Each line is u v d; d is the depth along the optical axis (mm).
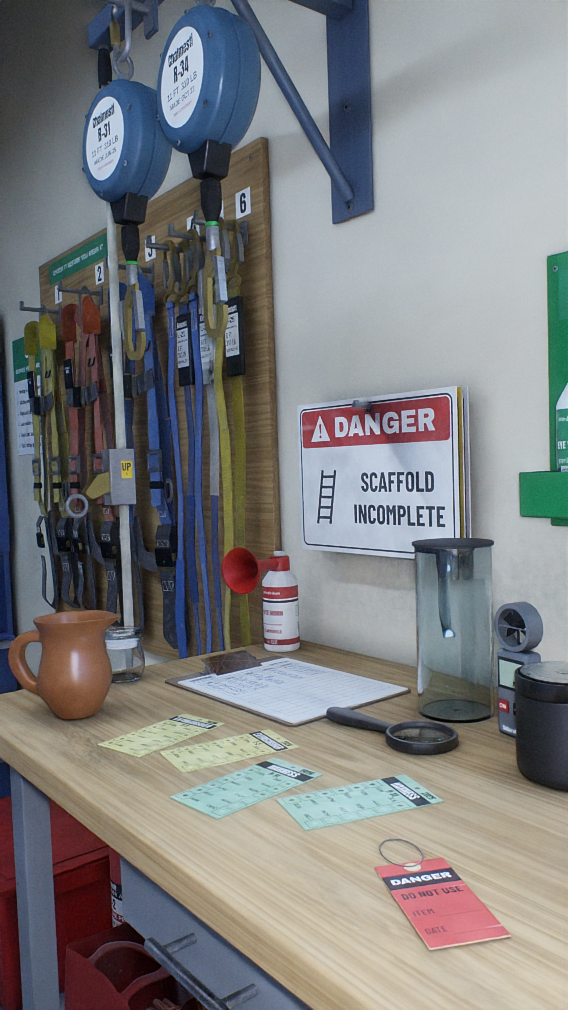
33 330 2374
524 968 529
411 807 779
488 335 1170
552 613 1113
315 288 1468
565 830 723
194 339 1648
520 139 1108
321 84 1422
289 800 808
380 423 1279
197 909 663
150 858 725
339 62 1371
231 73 927
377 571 1384
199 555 1809
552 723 797
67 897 1919
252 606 1655
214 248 1000
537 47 1078
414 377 1289
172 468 1881
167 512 1824
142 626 2007
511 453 1151
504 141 1129
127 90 1106
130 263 1174
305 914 601
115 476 1368
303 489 1435
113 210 1177
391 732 974
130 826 761
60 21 2269
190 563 1776
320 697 1144
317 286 1463
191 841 725
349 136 1363
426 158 1243
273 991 673
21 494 2744
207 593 1661
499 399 1162
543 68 1073
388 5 1286
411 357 1292
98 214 2151
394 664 1340
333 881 648
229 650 1483
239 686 1215
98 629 1089
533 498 1011
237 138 983
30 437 2638
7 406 2802
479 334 1183
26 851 1154
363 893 628
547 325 1092
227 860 688
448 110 1203
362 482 1318
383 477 1281
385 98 1303
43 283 2431
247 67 937
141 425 1990
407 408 1233
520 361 1130
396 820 755
